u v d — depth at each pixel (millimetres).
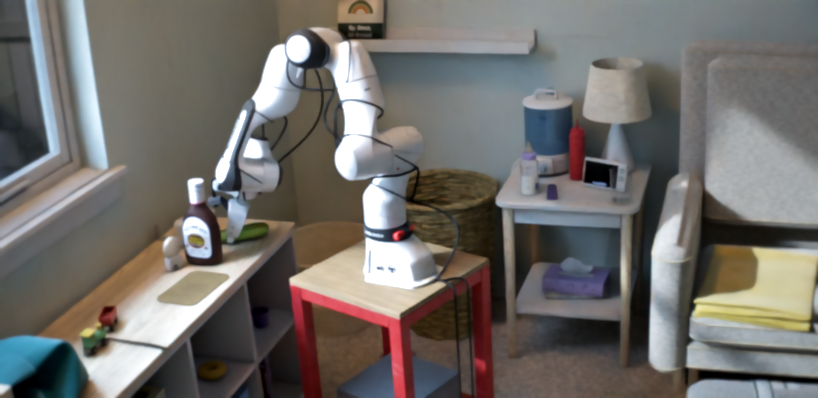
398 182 2800
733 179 3321
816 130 3214
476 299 2968
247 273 2933
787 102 3227
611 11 3549
